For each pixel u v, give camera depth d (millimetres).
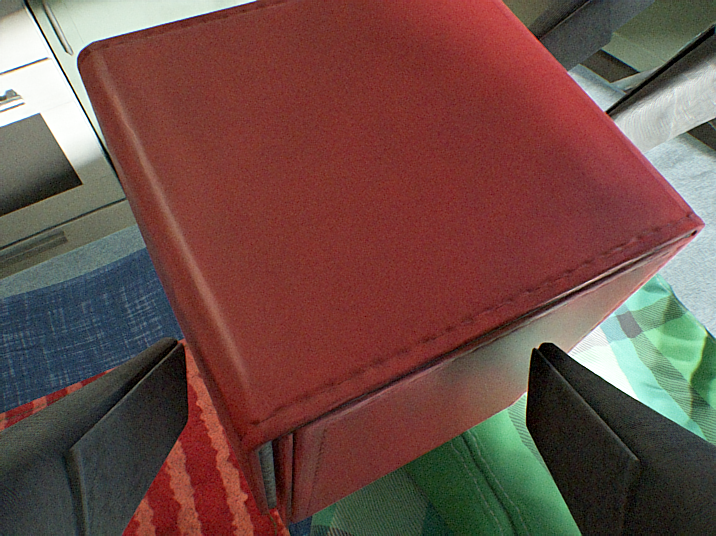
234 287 84
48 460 64
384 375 80
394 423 110
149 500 249
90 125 1403
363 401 84
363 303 85
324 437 91
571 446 83
